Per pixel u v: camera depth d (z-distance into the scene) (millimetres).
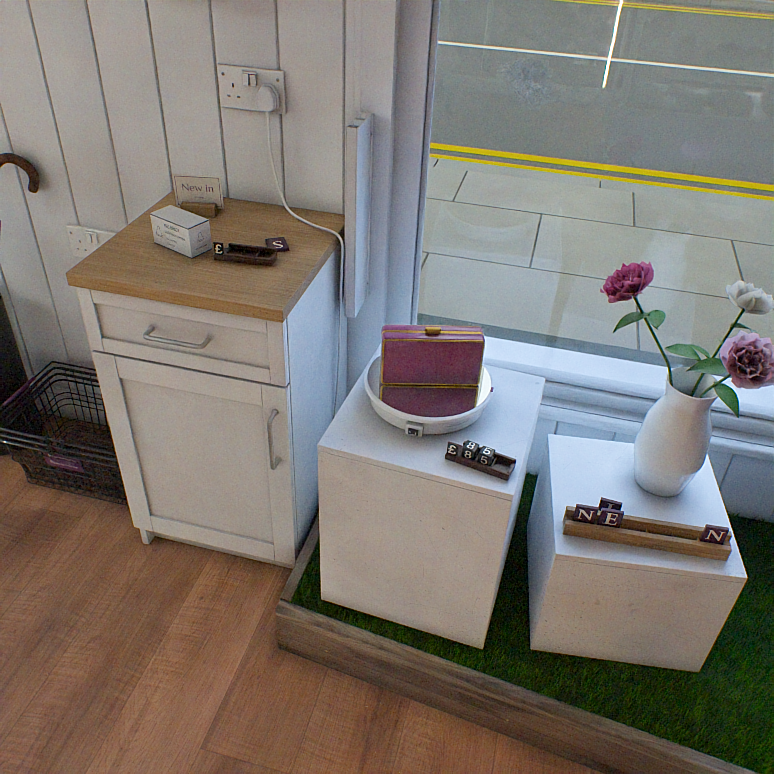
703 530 1331
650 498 1462
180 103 1599
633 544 1357
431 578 1438
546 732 1464
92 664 1618
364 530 1421
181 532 1791
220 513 1723
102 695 1561
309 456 1687
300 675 1615
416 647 1518
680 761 1356
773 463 1746
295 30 1449
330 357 1709
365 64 1453
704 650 1446
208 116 1600
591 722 1398
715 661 1507
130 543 1892
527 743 1511
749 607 1639
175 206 1650
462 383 1394
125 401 1578
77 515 1961
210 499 1702
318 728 1522
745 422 1741
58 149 1745
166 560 1853
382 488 1339
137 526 1822
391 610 1538
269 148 1580
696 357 1272
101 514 1967
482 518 1300
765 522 1848
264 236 1546
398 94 1505
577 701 1432
